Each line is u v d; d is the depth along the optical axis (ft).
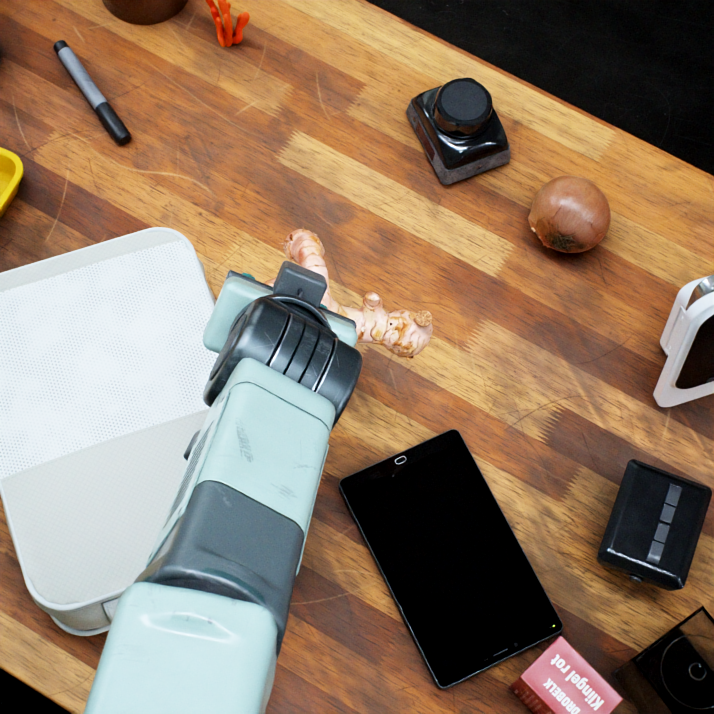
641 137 7.490
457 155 4.051
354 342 2.791
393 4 7.784
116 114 4.175
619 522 3.537
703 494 3.575
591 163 4.214
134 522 3.338
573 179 3.924
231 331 2.666
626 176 4.200
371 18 4.400
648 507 3.555
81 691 3.535
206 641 1.731
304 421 2.212
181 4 4.362
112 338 3.522
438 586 3.643
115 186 4.125
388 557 3.670
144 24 4.353
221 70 4.302
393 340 3.302
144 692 1.679
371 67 4.325
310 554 3.699
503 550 3.688
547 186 3.951
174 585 1.797
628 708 3.566
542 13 7.795
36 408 3.444
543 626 3.610
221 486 1.974
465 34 7.719
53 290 3.580
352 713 3.537
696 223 4.143
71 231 4.060
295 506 2.031
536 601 3.636
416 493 3.744
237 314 2.752
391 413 3.867
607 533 3.537
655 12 7.825
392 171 4.179
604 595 3.682
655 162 4.223
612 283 4.053
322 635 3.614
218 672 1.706
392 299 4.008
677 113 7.560
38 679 3.543
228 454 2.040
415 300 4.009
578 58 7.681
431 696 3.561
